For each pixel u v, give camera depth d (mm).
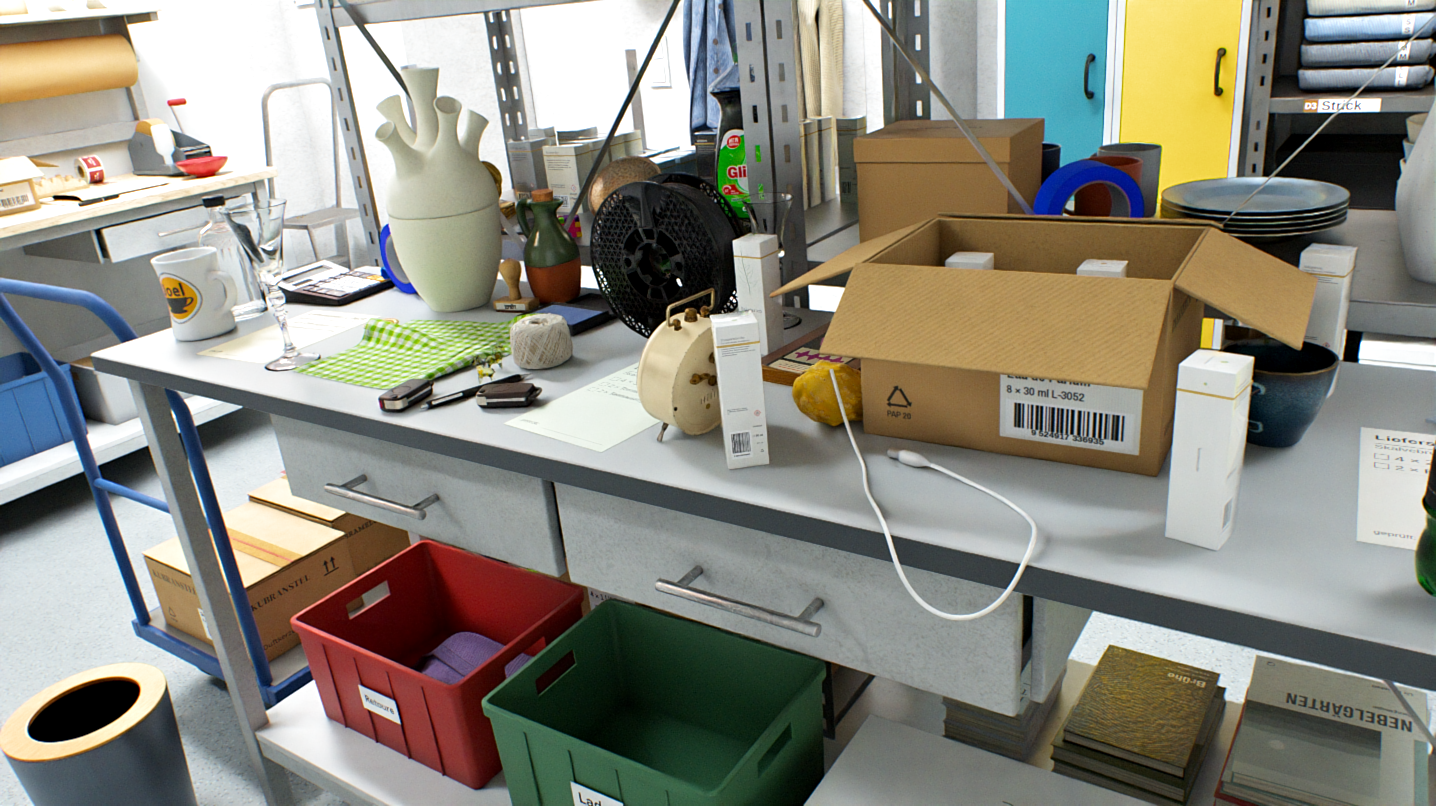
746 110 1313
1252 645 655
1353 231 1234
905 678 870
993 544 756
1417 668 603
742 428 903
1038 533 764
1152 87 2500
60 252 3211
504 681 1468
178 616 2075
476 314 1477
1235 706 1665
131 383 1503
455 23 3990
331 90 3969
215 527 1765
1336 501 766
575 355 1259
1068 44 2572
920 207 1283
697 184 1233
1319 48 2322
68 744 1592
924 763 1337
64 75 3280
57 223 2894
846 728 1708
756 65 1282
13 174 2926
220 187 3279
